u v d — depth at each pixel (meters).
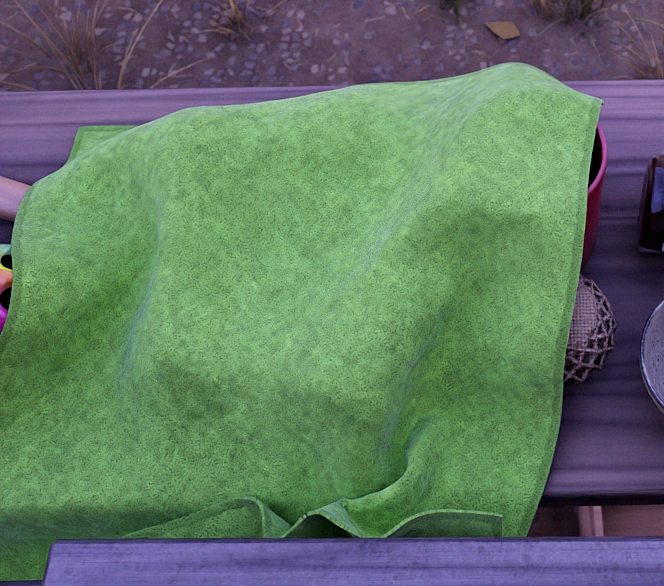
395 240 0.562
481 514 0.522
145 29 1.703
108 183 0.630
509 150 0.571
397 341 0.549
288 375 0.546
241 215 0.606
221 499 0.558
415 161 0.601
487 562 0.497
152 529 0.548
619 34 1.694
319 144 0.611
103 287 0.597
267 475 0.560
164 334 0.565
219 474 0.562
